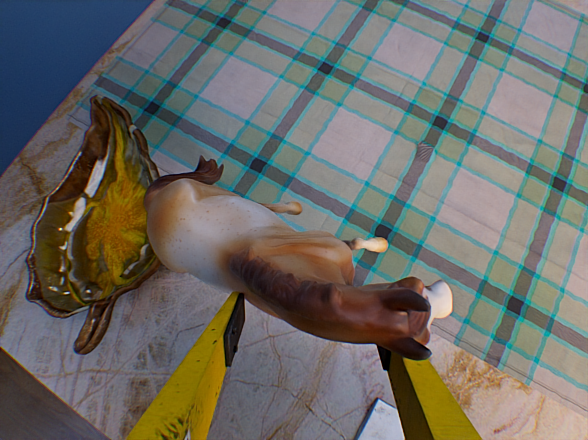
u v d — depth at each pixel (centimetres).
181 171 49.5
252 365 41.9
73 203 46.0
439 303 11.4
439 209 47.0
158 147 50.7
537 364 40.9
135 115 52.4
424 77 53.4
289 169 49.2
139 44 56.5
